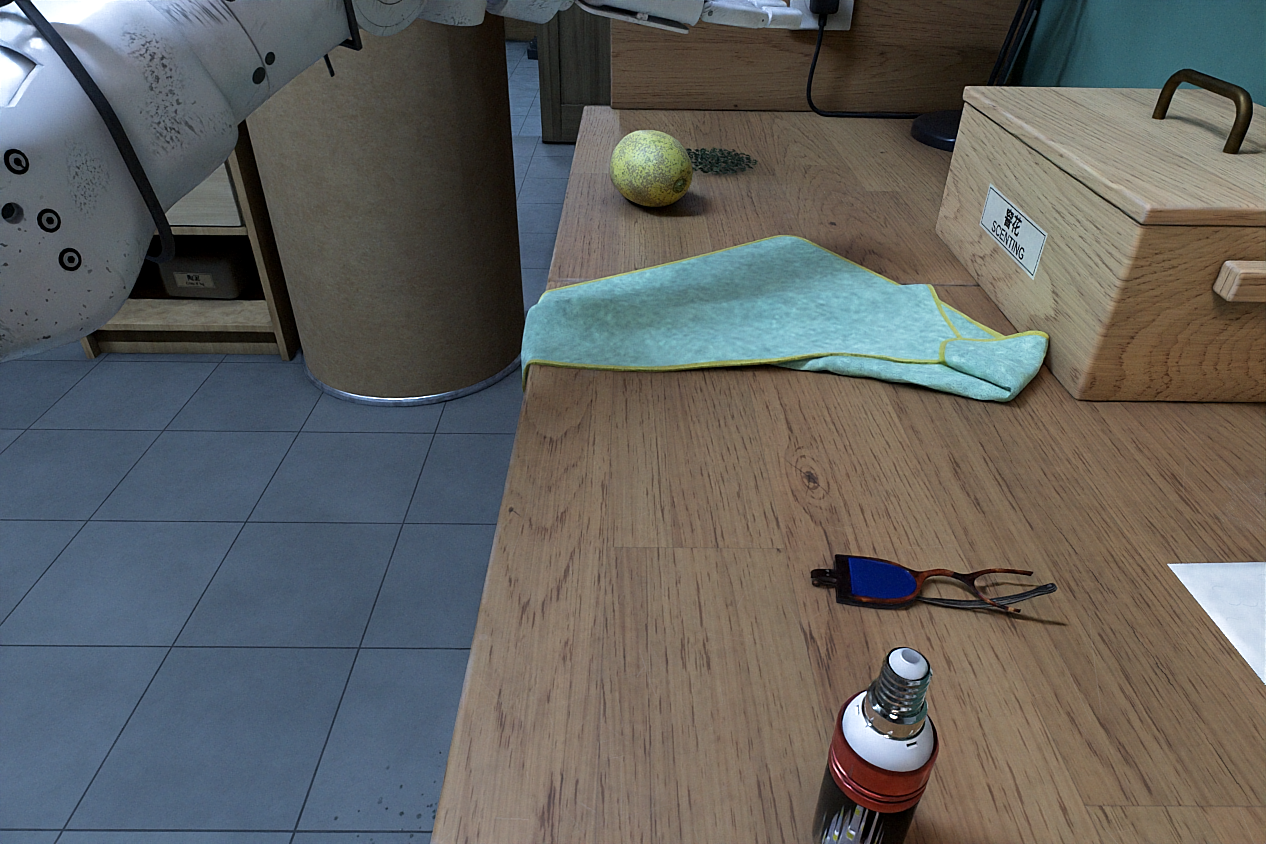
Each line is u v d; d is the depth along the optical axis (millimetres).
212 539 1508
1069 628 369
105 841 1041
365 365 1836
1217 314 493
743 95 1142
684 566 398
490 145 1715
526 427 495
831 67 1122
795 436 491
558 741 318
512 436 1794
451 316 1813
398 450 1745
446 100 1581
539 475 456
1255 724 328
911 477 460
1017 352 552
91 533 1517
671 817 293
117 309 319
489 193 1756
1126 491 452
